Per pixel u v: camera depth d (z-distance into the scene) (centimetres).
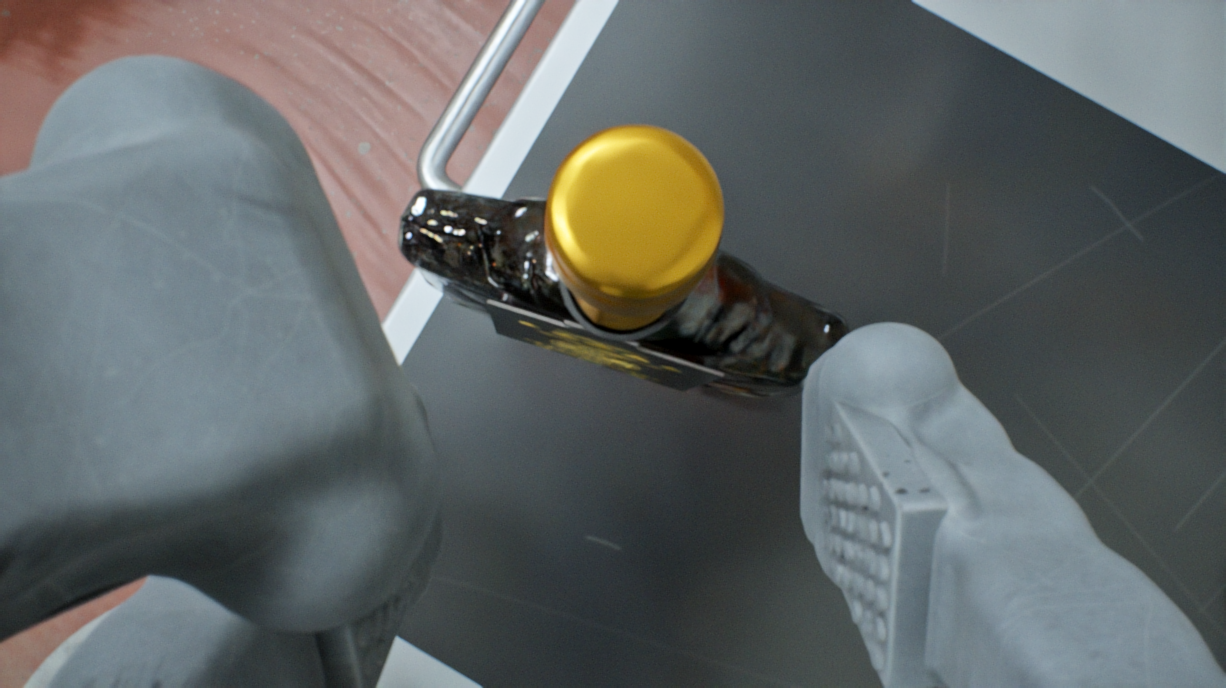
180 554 5.7
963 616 9.4
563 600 25.8
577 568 25.9
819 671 25.7
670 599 25.8
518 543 25.9
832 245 26.7
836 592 25.9
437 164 36.2
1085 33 27.5
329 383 5.4
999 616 8.5
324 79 119.6
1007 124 27.1
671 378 21.1
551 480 26.1
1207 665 7.6
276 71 119.7
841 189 26.9
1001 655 8.4
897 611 10.2
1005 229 26.8
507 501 26.0
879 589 10.5
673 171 12.5
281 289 5.4
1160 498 26.2
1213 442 26.3
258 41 120.0
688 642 25.7
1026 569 8.8
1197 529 26.1
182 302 5.0
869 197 26.9
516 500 26.0
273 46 120.0
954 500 9.8
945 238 26.8
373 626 11.0
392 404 6.3
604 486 26.1
